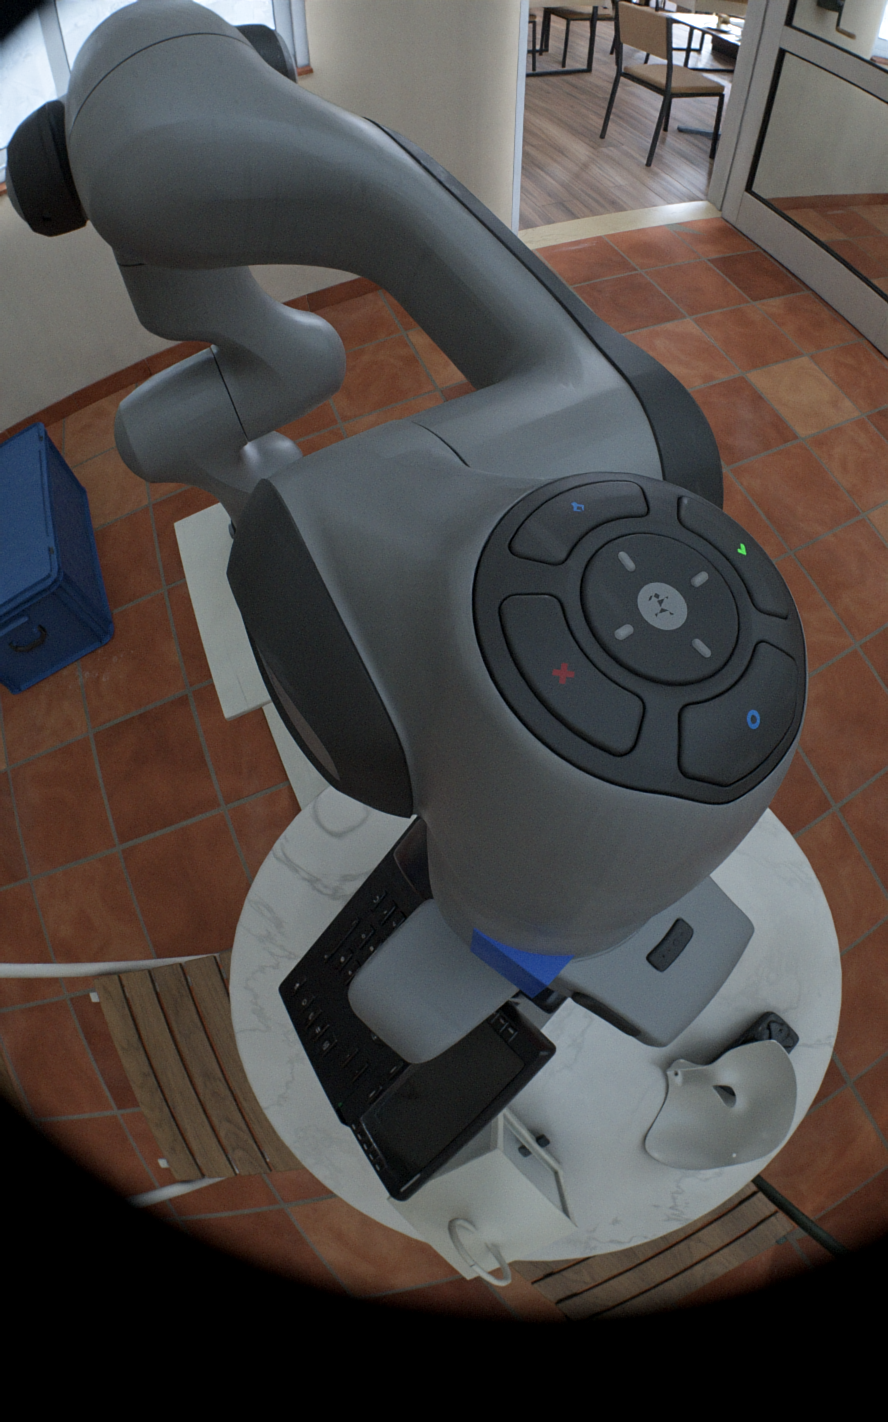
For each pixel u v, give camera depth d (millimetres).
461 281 246
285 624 164
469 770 125
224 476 631
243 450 674
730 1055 494
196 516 940
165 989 727
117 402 1932
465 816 136
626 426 216
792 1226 561
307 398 623
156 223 217
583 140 3015
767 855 659
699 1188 454
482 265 241
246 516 183
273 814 1330
